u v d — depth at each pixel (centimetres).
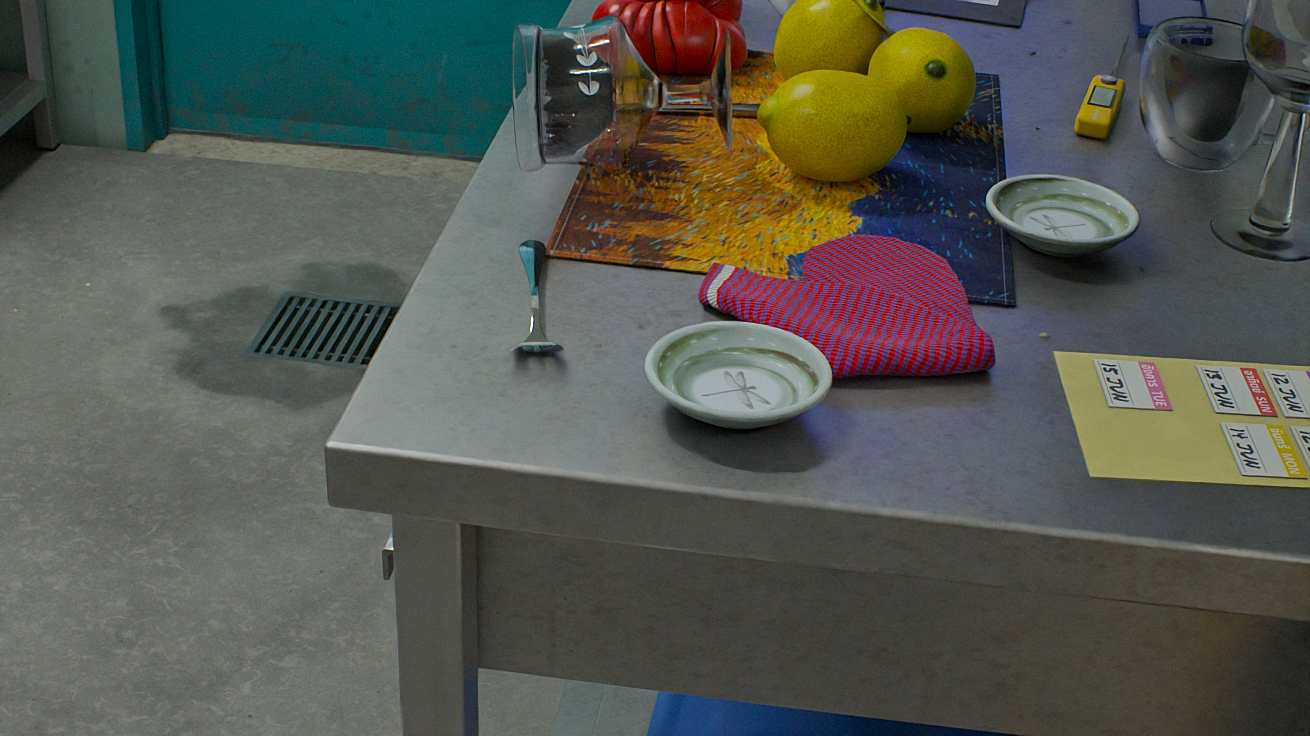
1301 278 109.4
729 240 109.4
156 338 262.9
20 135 321.1
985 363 96.7
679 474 87.8
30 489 228.4
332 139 322.3
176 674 199.3
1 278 276.6
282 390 252.1
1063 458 90.5
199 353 259.8
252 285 278.1
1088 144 125.7
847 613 97.6
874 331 99.5
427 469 88.4
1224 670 96.1
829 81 113.2
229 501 228.5
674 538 88.5
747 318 99.2
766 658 100.0
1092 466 89.8
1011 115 129.5
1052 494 87.7
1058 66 138.8
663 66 130.9
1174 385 97.1
